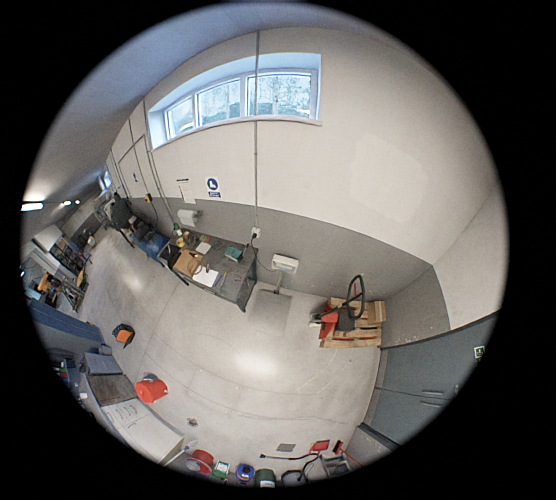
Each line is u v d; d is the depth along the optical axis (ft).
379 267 3.180
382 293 4.174
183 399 1.507
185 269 3.744
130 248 7.519
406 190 1.314
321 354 3.805
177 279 6.249
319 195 2.466
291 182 2.474
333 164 1.860
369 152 1.324
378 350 3.032
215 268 3.860
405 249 2.218
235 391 2.540
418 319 1.594
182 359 3.227
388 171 1.345
